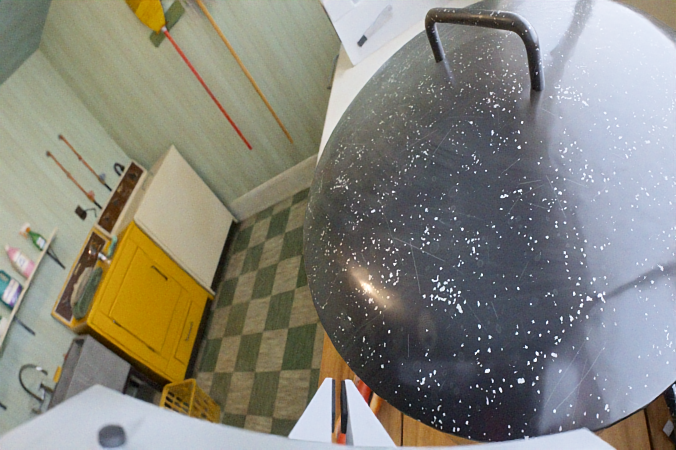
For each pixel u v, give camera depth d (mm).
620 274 93
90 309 1586
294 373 1638
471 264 138
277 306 2004
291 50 1805
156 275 2024
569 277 107
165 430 54
